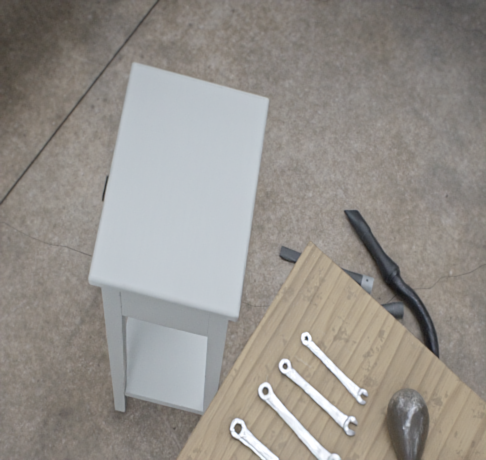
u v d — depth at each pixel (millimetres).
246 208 1689
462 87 2665
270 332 1399
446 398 1403
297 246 2429
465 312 2433
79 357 2252
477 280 2469
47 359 2240
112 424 2210
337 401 1378
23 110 2449
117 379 2045
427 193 2534
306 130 2547
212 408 1349
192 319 1718
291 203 2467
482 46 2723
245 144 1732
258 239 2420
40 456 2163
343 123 2570
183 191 1683
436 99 2639
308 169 2508
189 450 1324
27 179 2386
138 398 2130
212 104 1751
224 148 1724
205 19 2620
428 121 2611
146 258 1631
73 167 2415
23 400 2200
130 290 1614
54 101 2470
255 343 1390
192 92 1753
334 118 2572
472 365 2387
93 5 2585
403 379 1404
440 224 2509
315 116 2565
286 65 2607
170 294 1615
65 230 2355
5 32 2519
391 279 2395
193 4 2631
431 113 2621
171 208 1669
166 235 1651
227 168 1711
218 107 1750
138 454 2196
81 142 2441
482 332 2421
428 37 2706
